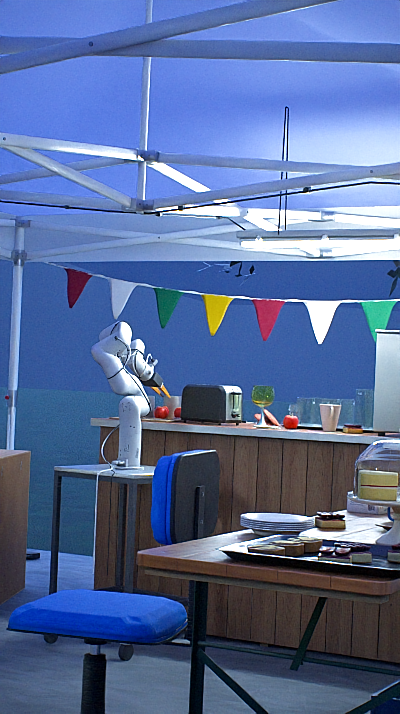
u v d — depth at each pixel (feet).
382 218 22.044
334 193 21.946
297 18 17.313
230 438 18.516
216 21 9.457
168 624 11.601
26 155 14.785
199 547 9.760
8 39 10.439
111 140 21.671
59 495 17.864
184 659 17.190
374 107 18.965
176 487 10.971
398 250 22.011
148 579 19.085
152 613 11.488
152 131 21.032
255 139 20.590
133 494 16.985
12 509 21.070
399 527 10.385
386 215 22.154
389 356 17.360
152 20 18.512
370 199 21.937
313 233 18.982
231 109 19.934
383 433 17.434
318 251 22.315
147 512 19.132
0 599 20.501
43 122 21.050
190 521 11.410
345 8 13.040
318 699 15.327
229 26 18.176
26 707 14.399
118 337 18.208
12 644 17.654
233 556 9.155
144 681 15.864
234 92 19.495
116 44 9.867
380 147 19.996
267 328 23.183
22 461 21.642
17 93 19.560
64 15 17.902
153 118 20.670
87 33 18.631
